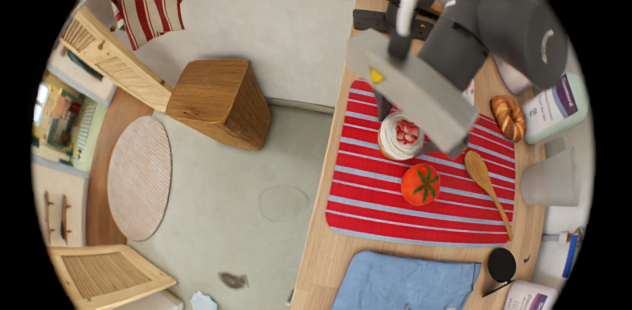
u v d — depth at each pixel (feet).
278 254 3.572
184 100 2.529
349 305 0.729
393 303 0.715
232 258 3.591
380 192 0.869
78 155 4.678
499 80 0.979
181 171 4.113
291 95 3.798
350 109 0.971
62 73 1.924
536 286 0.389
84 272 1.311
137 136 4.481
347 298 0.735
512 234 0.699
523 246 0.687
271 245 3.622
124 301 1.629
